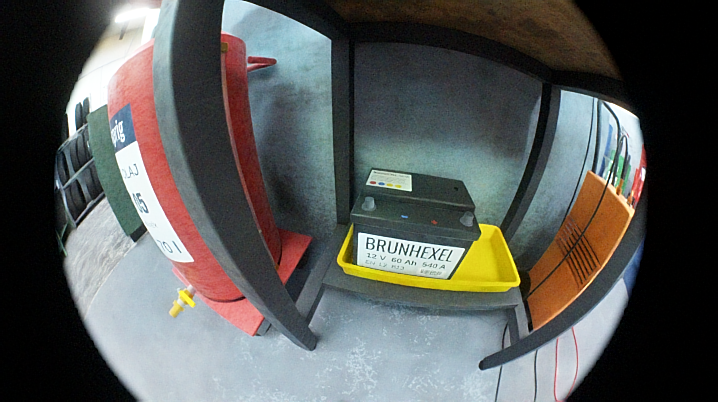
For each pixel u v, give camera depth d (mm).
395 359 370
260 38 400
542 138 271
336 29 245
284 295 230
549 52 114
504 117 350
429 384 281
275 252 498
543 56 144
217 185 114
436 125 432
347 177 495
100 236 460
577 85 100
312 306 352
